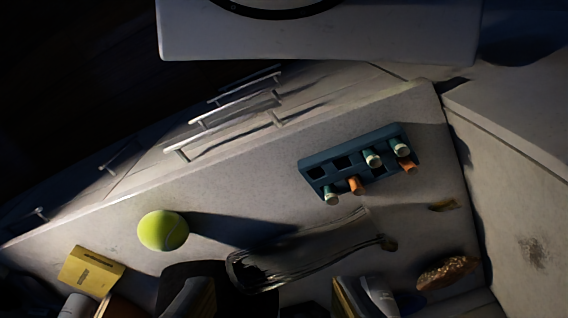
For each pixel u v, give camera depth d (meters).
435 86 0.363
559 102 0.222
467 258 0.436
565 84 0.241
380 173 0.358
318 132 0.349
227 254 0.448
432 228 0.445
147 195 0.382
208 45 0.269
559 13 0.444
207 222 0.411
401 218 0.428
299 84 0.673
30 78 1.065
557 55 0.300
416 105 0.338
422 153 0.372
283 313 0.522
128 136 1.132
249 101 0.723
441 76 0.385
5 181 1.325
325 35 0.271
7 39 0.960
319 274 0.486
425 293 0.550
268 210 0.404
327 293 0.520
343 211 0.413
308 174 0.348
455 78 0.360
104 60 1.066
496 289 0.490
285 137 0.350
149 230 0.342
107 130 1.221
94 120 1.192
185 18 0.255
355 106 0.341
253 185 0.382
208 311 0.126
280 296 0.517
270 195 0.391
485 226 0.405
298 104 0.527
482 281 0.550
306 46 0.276
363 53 0.282
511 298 0.406
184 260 0.452
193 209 0.398
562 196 0.178
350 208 0.411
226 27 0.262
